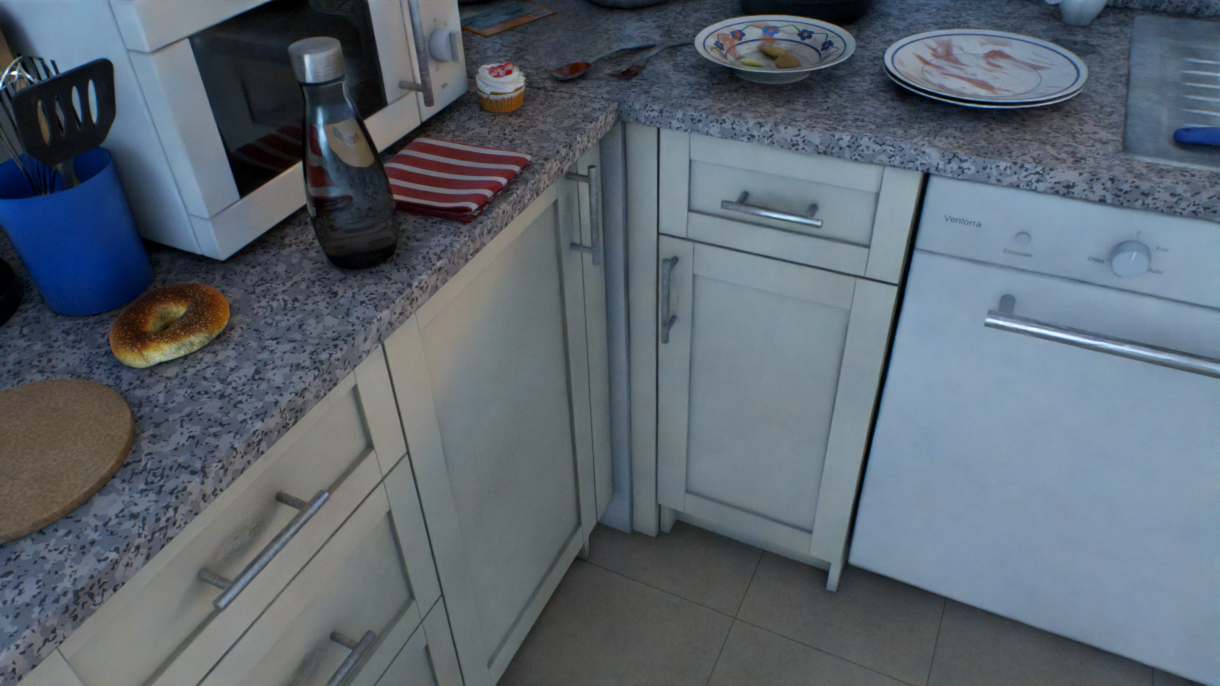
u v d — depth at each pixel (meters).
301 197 0.964
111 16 0.752
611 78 1.253
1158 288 1.034
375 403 0.911
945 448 1.310
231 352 0.794
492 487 1.227
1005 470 1.284
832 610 1.596
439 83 1.137
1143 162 0.994
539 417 1.311
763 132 1.124
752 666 1.517
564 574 1.684
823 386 1.346
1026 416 1.217
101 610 0.660
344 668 0.923
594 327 1.396
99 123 0.706
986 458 1.287
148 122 0.812
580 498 1.534
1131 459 1.182
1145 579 1.283
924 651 1.524
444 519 1.107
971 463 1.304
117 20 0.750
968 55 1.223
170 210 0.877
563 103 1.192
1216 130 1.015
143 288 0.873
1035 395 1.192
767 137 1.125
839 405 1.343
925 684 1.477
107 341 0.815
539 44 1.373
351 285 0.870
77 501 0.652
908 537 1.447
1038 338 1.142
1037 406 1.200
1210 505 1.169
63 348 0.810
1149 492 1.198
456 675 1.256
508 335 1.157
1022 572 1.380
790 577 1.656
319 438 0.855
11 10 0.808
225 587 0.740
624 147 1.251
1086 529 1.279
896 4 1.444
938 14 1.398
